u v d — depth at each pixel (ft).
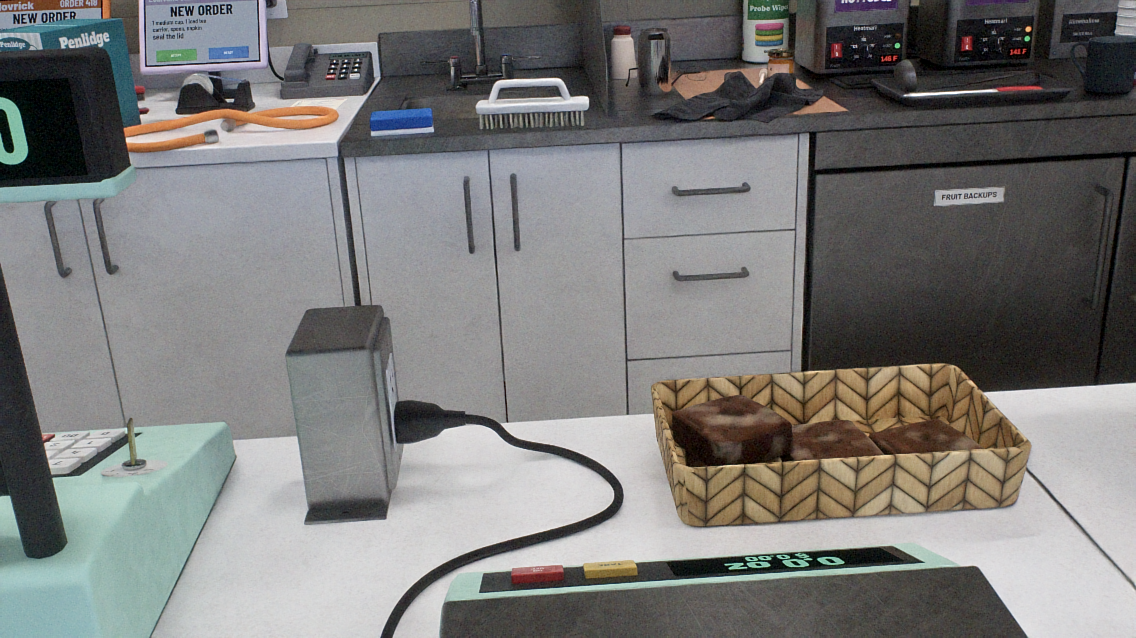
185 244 6.488
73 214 6.388
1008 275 6.865
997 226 6.745
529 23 8.471
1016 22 7.402
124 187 1.746
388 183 6.423
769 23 8.145
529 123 6.508
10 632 1.947
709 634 1.763
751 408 2.670
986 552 2.388
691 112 6.532
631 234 6.615
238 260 6.540
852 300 6.868
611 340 6.855
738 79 6.865
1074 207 6.728
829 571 1.993
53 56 1.639
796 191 6.600
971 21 7.383
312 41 8.432
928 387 2.935
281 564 2.462
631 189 6.515
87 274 6.521
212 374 6.791
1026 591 2.253
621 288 6.735
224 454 2.796
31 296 6.550
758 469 2.457
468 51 8.451
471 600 1.876
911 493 2.510
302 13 8.355
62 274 6.393
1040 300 6.938
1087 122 6.541
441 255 6.597
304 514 2.660
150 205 6.394
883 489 2.500
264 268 6.566
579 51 8.497
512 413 6.998
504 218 6.537
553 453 2.869
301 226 6.487
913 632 1.746
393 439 2.696
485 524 2.582
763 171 6.520
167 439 2.688
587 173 6.466
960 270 6.835
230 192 6.392
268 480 2.826
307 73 7.795
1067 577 2.292
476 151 6.384
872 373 2.915
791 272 6.758
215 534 2.593
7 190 1.693
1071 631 2.129
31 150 1.674
